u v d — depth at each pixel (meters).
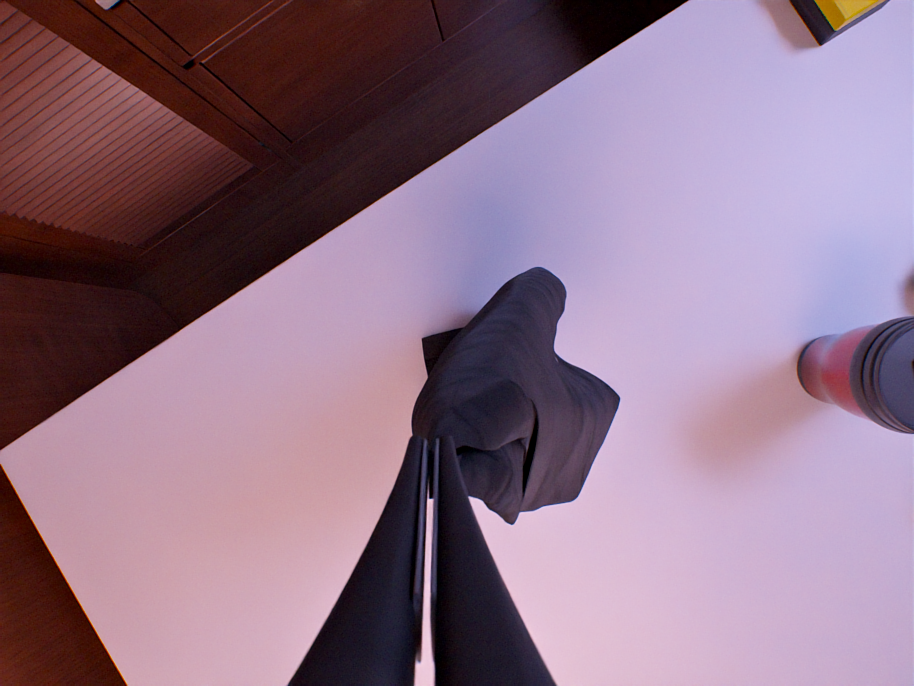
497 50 1.422
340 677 0.107
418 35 1.223
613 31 1.398
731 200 0.640
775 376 0.637
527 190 0.659
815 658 0.635
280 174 1.430
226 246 1.484
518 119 0.660
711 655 0.645
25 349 0.976
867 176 0.627
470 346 0.300
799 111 0.633
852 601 0.631
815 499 0.634
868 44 0.626
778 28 0.634
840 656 0.633
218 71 0.987
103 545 0.706
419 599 0.126
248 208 1.479
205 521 0.694
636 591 0.651
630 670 0.652
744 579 0.641
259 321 0.687
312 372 0.682
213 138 1.148
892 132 0.625
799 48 0.633
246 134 1.198
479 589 0.124
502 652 0.111
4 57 0.737
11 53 0.737
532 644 0.115
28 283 1.071
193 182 1.243
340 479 0.680
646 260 0.648
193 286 1.492
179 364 0.696
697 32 0.642
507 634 0.115
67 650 0.750
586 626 0.656
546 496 0.400
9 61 0.754
